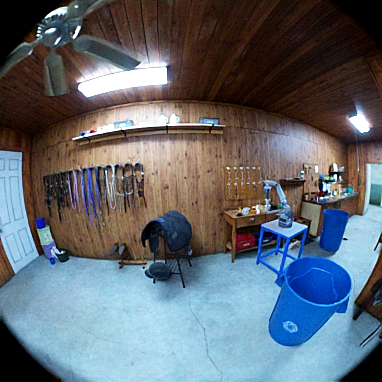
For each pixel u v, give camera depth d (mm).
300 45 565
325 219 1942
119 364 378
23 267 871
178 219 1867
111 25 369
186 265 2162
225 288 1567
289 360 361
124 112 1891
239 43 787
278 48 728
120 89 1422
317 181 2879
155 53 905
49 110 1091
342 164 3213
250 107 2278
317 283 814
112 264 2005
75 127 1708
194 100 2075
